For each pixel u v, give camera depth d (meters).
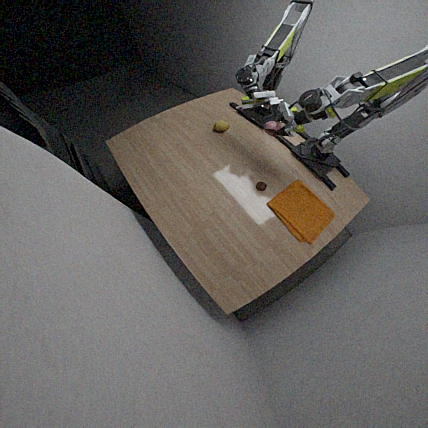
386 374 0.467
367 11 0.708
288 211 0.786
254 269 0.724
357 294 0.731
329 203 0.799
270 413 0.497
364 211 1.238
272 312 1.212
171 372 0.245
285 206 0.793
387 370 0.471
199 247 0.761
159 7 1.658
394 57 0.696
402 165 0.833
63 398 0.144
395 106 0.509
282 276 0.708
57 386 0.143
